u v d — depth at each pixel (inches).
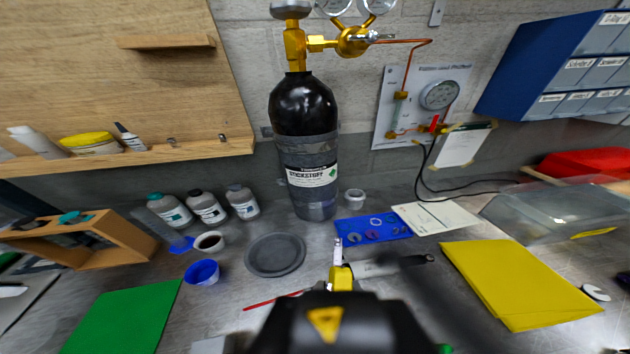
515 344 12.71
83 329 14.50
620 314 13.88
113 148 15.23
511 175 30.62
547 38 15.03
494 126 24.37
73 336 14.14
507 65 17.95
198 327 14.37
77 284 17.81
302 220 23.85
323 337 3.60
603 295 14.84
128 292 16.82
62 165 14.13
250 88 16.77
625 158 25.83
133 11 11.43
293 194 20.45
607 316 13.81
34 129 15.07
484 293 15.18
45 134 15.45
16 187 18.40
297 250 19.43
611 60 14.95
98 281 17.98
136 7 11.33
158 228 17.83
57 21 11.23
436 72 17.71
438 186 28.89
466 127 23.76
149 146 17.12
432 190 27.44
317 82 13.10
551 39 14.83
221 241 19.97
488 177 30.41
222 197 25.83
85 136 14.47
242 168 22.88
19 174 14.09
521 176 30.23
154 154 14.67
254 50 14.89
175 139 15.85
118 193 22.56
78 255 18.98
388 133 21.16
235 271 18.23
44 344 13.89
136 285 17.46
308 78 12.86
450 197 26.47
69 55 12.35
